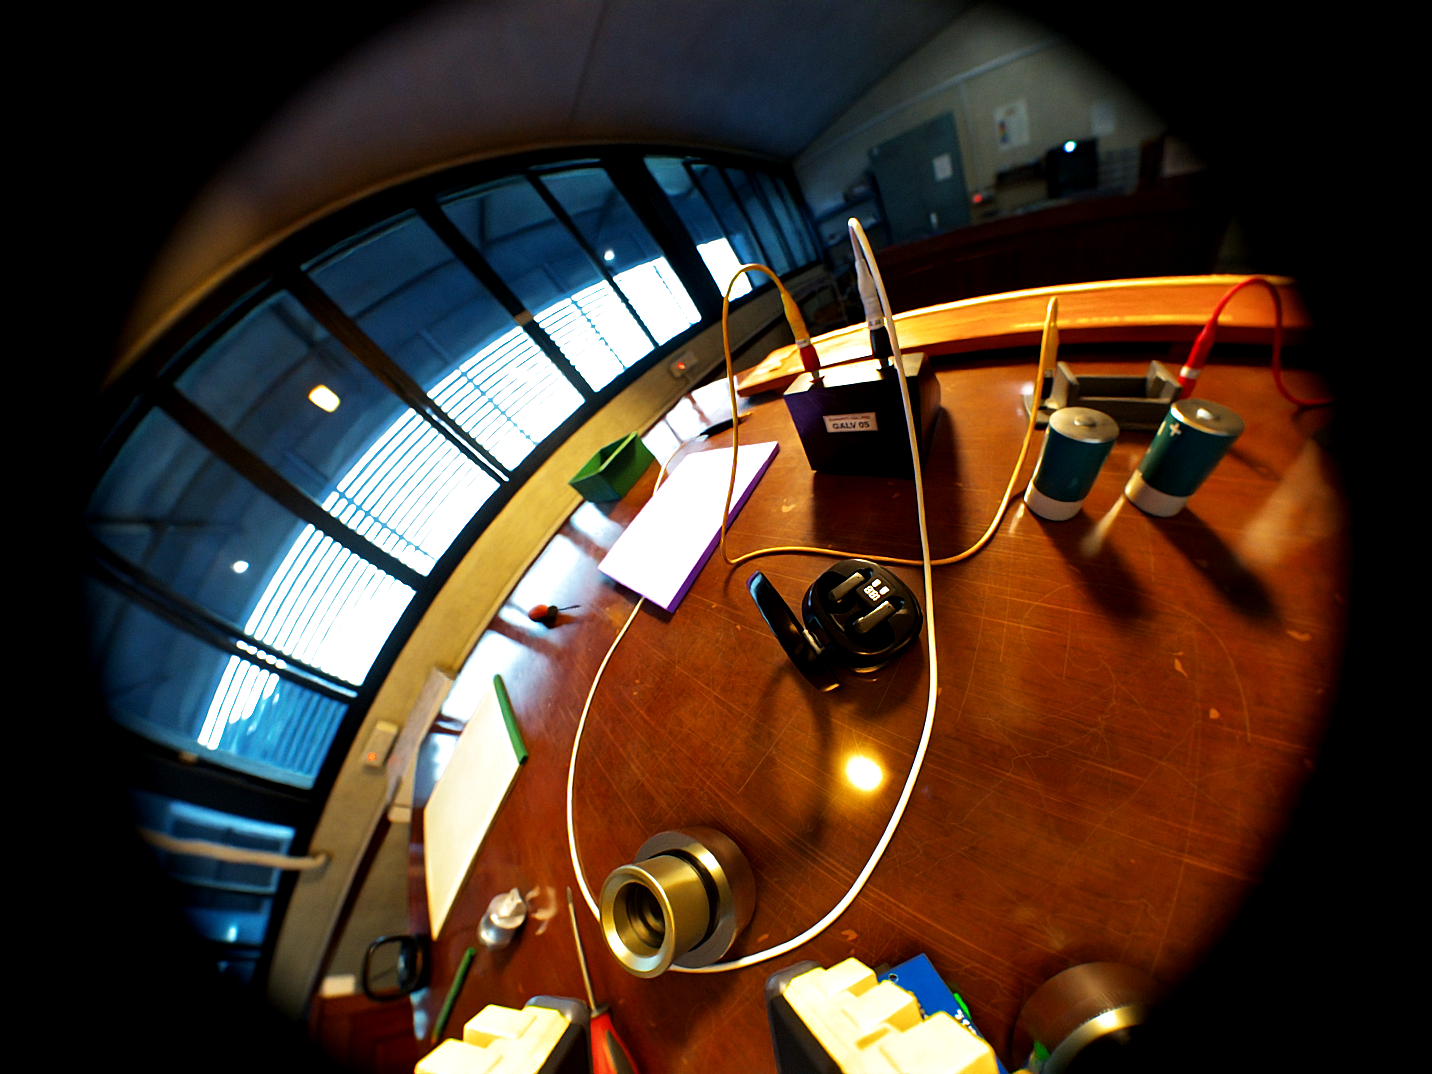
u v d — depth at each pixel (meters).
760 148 1.369
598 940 0.085
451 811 0.207
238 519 0.556
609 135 0.701
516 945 0.091
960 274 1.133
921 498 0.121
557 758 0.193
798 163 1.771
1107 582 0.073
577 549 0.453
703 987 0.058
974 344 0.196
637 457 0.488
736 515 0.265
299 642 0.870
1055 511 0.099
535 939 0.092
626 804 0.141
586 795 0.158
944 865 0.059
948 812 0.071
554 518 1.195
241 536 0.580
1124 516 0.077
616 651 0.238
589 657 0.254
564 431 1.141
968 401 0.187
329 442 0.903
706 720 0.155
